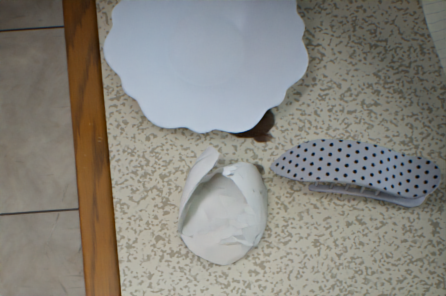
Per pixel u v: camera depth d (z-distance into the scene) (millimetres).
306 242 473
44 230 1242
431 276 469
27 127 1271
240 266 470
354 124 485
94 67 491
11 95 1281
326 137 484
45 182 1255
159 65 478
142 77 469
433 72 491
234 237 446
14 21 1303
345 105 487
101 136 484
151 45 479
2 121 1273
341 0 500
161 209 476
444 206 476
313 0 500
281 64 469
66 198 1251
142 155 482
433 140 483
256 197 452
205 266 470
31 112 1275
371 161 436
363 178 433
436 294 467
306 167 444
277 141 483
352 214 475
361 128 485
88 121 485
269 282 468
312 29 496
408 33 496
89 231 473
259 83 469
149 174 480
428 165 443
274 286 468
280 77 467
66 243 1238
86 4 499
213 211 455
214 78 483
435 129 485
